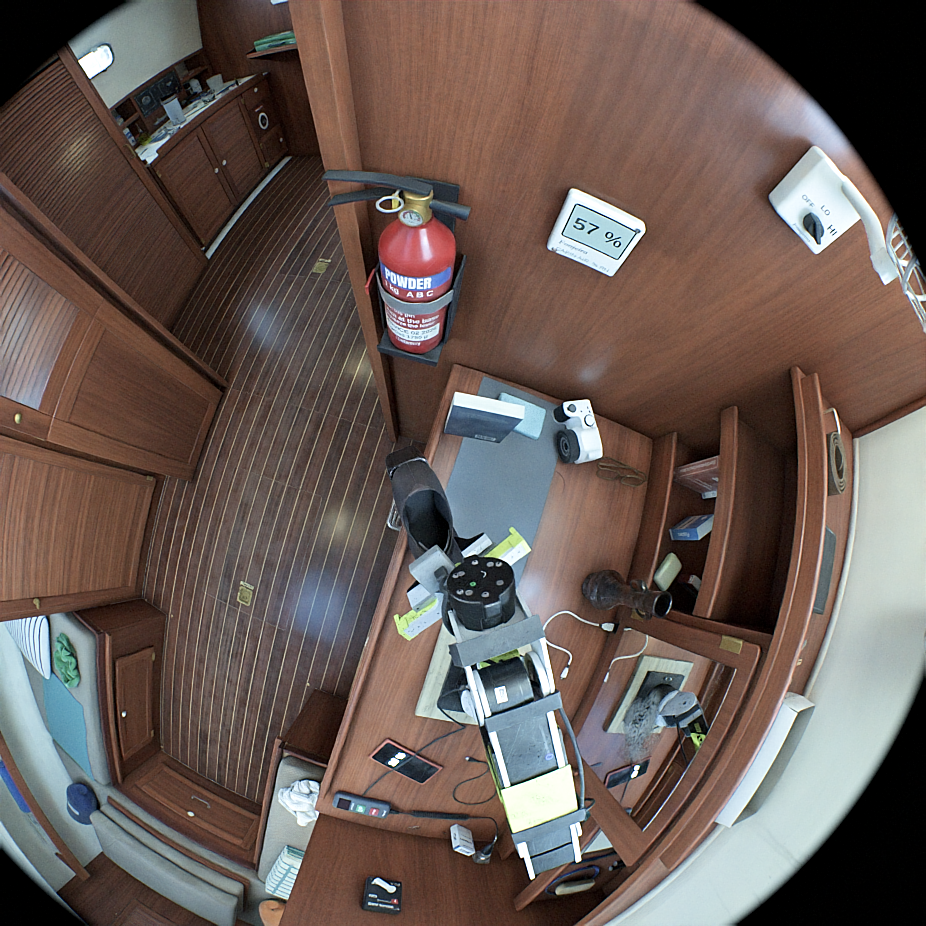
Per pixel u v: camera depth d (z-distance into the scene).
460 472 0.716
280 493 1.521
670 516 0.656
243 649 1.426
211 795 1.157
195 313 1.655
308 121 1.495
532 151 0.221
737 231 0.174
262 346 1.615
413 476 0.446
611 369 0.551
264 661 1.420
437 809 0.611
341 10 0.083
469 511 0.707
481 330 0.595
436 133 0.231
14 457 0.578
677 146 0.135
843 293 0.112
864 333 0.115
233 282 1.677
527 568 0.695
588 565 0.694
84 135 0.392
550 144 0.205
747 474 0.454
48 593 0.768
